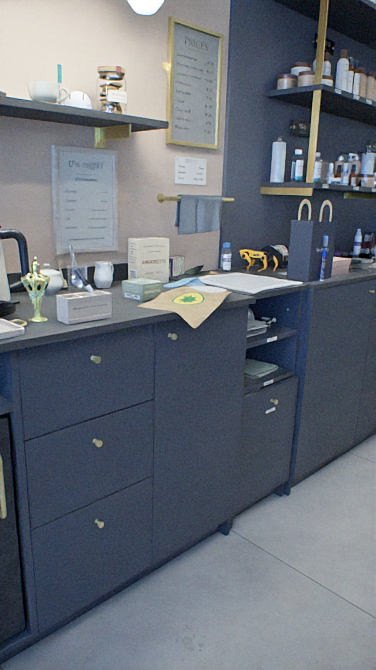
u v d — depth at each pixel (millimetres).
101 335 1233
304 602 1553
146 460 1440
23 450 1148
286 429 1984
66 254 1657
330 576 1665
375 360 2397
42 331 1130
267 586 1616
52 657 1334
